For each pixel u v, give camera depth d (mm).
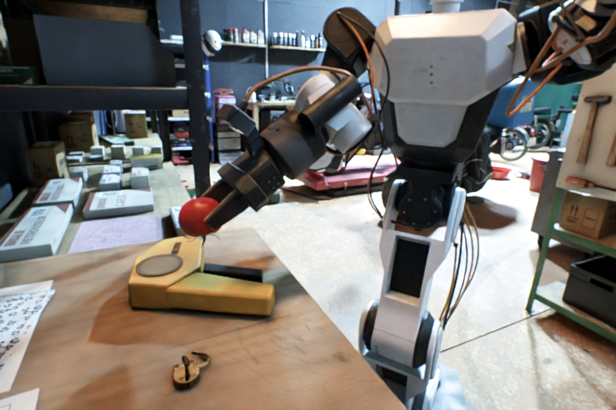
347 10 779
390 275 890
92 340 438
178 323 473
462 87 665
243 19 5503
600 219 1692
